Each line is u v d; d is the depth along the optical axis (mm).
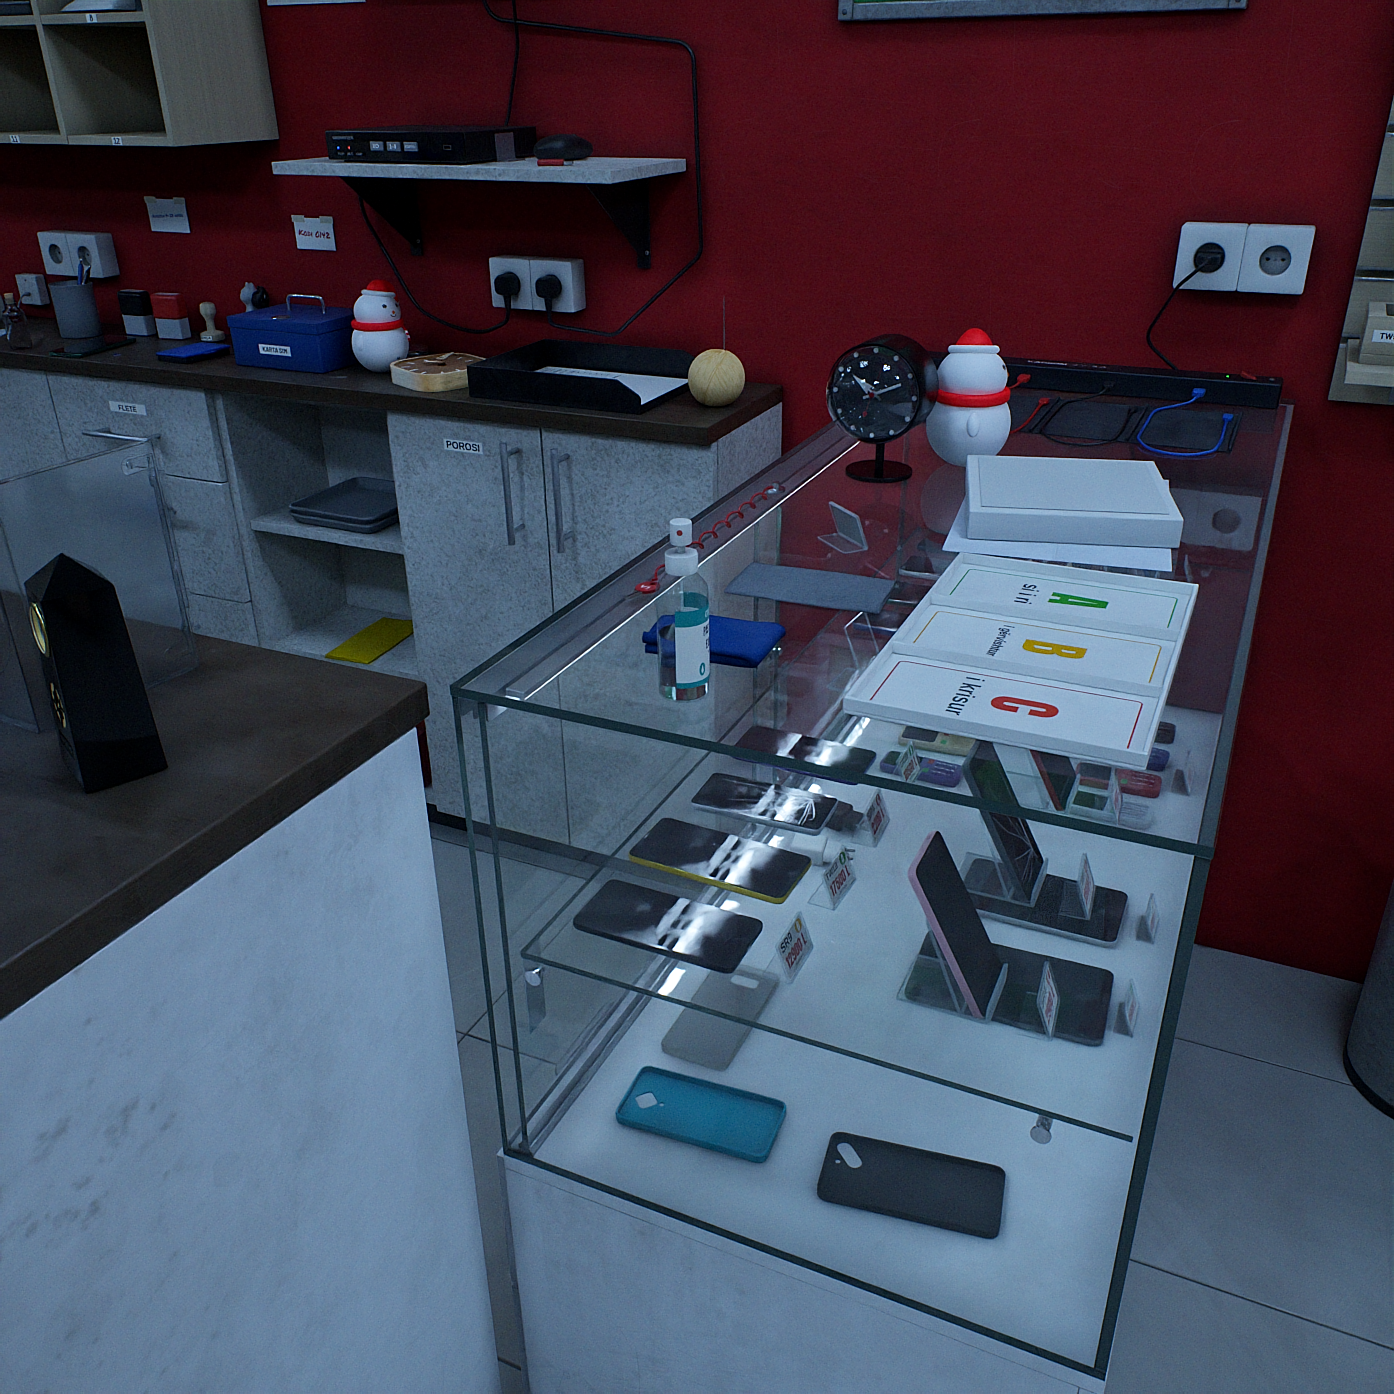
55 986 696
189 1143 817
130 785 828
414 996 1028
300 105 2239
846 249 1936
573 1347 1263
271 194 2345
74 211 2566
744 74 1892
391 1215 1057
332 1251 988
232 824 799
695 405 1950
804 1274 1067
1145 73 1673
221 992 818
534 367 2170
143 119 2303
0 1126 680
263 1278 914
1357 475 1766
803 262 1973
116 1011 740
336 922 915
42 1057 697
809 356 2033
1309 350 1727
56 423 2442
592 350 2154
